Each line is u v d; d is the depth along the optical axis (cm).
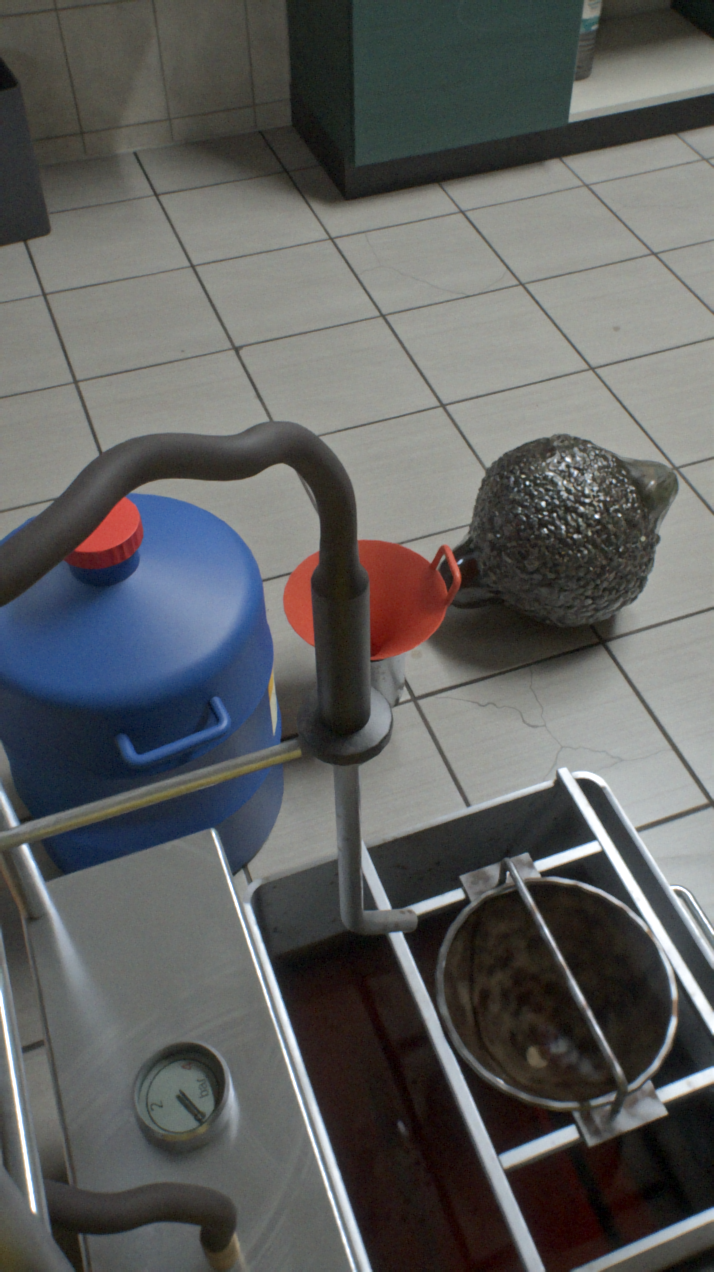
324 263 241.5
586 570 156.6
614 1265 91.0
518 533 157.4
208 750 125.3
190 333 224.9
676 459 200.3
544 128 256.7
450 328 226.2
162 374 216.3
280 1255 77.0
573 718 163.3
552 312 229.7
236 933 91.9
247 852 145.6
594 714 163.8
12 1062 58.6
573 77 250.9
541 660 170.6
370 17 226.3
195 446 50.2
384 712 72.0
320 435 205.0
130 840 132.7
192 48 261.9
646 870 110.5
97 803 69.2
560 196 259.2
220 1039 86.3
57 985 89.2
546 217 253.3
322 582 61.8
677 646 172.1
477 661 170.2
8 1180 44.8
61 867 144.7
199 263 241.4
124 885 94.7
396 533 188.2
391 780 156.3
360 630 64.2
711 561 183.9
